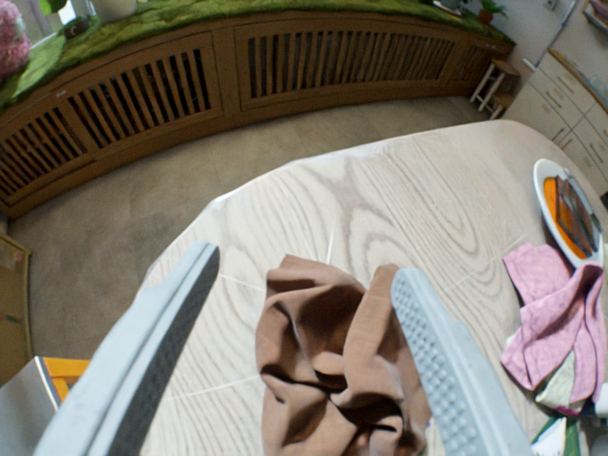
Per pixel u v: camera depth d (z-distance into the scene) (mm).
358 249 253
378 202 279
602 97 729
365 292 220
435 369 63
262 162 1237
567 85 852
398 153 317
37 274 865
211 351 199
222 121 1259
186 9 760
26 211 994
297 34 1124
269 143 1296
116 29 682
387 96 1541
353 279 219
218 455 157
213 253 96
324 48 1074
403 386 182
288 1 801
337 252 249
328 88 1323
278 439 152
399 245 258
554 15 813
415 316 83
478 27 1139
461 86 1654
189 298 73
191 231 247
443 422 50
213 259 94
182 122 1145
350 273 241
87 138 922
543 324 184
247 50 949
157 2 844
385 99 1562
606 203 1544
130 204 1083
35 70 601
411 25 1047
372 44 1238
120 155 1119
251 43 1120
